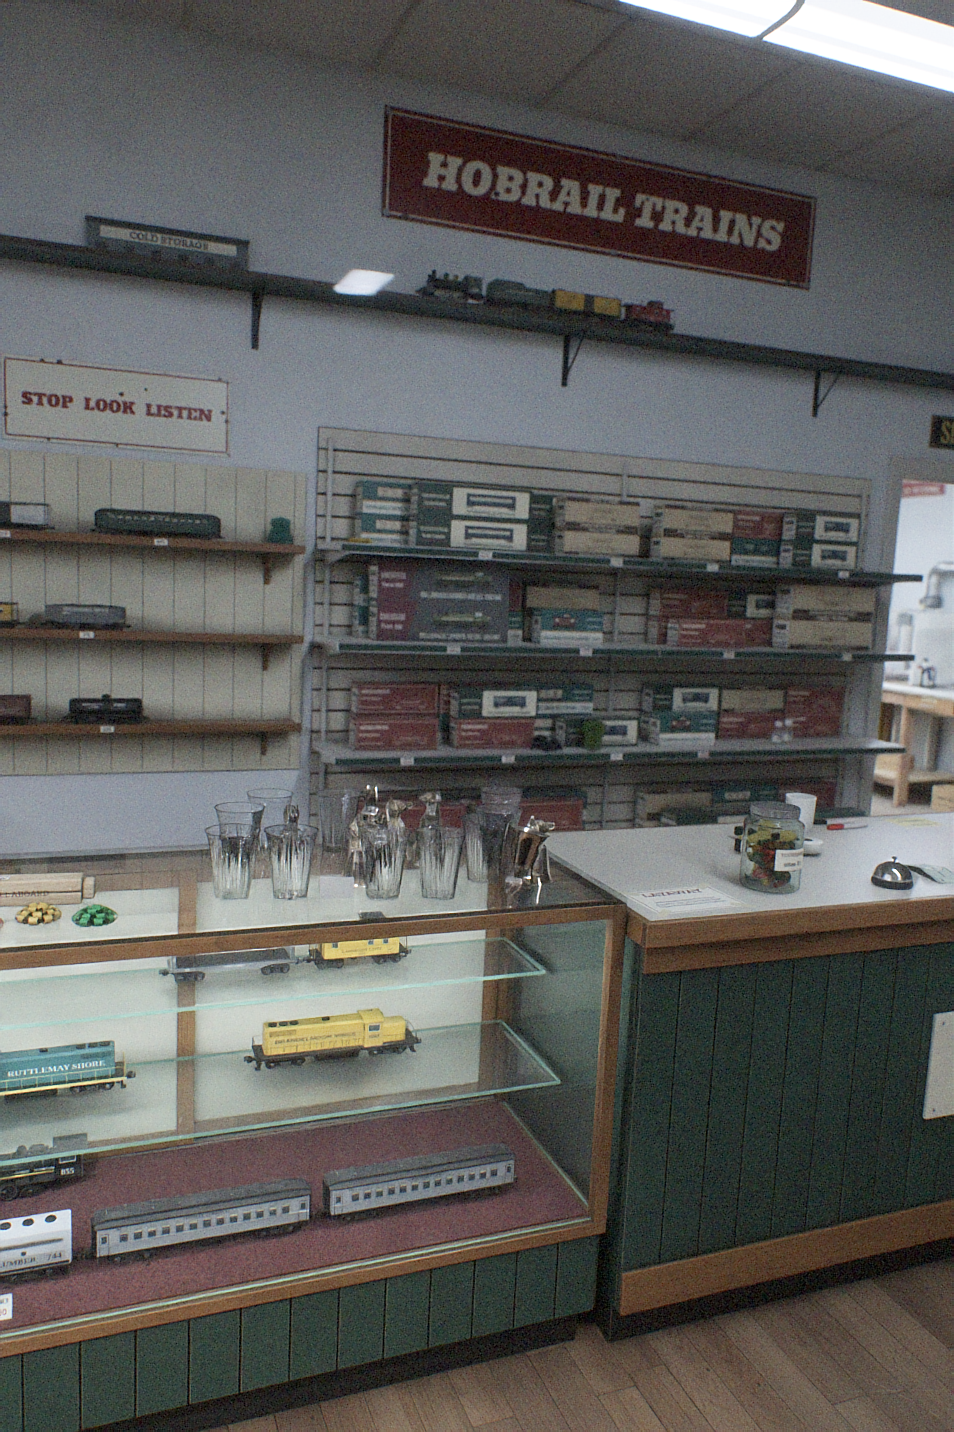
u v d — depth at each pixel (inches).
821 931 82.84
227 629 144.73
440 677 156.85
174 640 136.33
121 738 141.71
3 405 131.31
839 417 176.56
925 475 184.55
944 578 324.19
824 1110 88.47
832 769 185.78
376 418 148.52
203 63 134.18
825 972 86.39
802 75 137.63
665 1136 82.85
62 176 130.26
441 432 152.20
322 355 144.62
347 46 135.57
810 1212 89.52
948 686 310.00
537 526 154.66
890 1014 89.64
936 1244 98.00
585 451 160.77
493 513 146.57
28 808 139.16
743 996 83.69
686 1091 82.97
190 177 135.50
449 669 157.48
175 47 132.77
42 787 139.42
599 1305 87.28
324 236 142.51
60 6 127.64
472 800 154.62
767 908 81.94
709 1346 85.99
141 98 132.20
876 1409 80.16
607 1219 85.06
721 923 79.19
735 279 165.88
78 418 134.58
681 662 171.53
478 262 150.65
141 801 144.28
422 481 151.64
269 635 140.65
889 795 325.60
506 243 151.74
